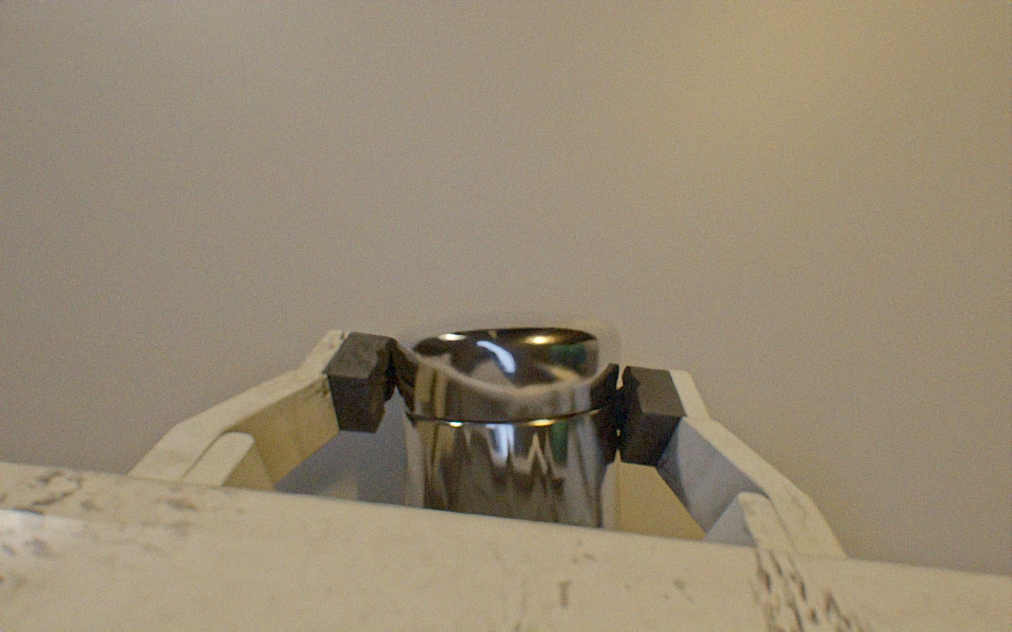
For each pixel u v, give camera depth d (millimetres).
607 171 131
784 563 50
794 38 128
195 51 136
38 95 139
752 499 65
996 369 126
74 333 139
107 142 138
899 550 128
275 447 76
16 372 141
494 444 76
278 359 136
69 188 139
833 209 128
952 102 126
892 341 128
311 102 135
